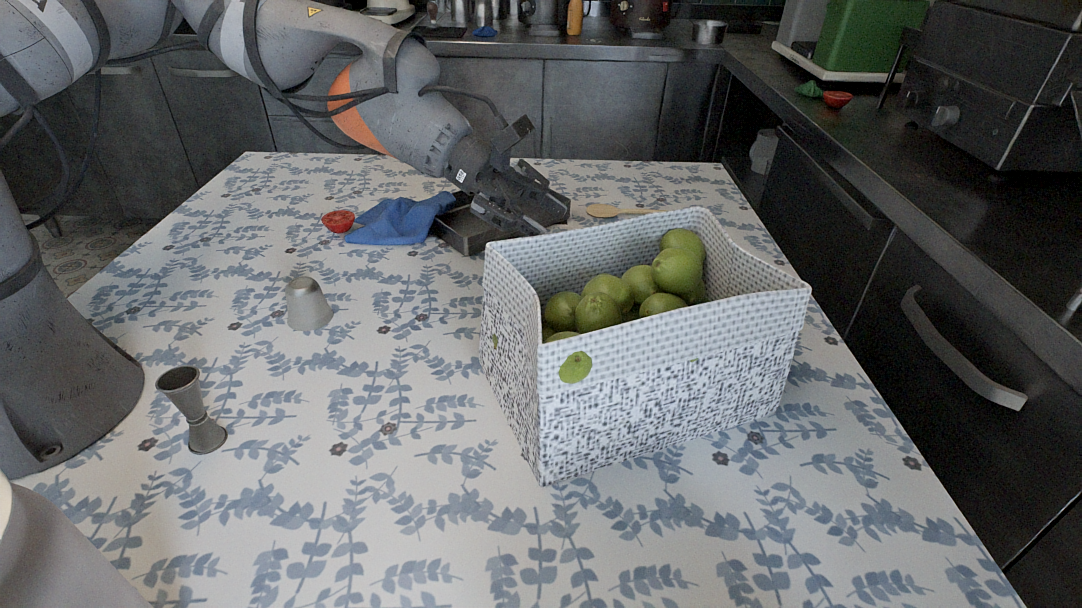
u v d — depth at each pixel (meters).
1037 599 0.689
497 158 0.740
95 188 2.322
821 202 1.254
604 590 0.552
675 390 0.635
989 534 0.765
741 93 1.987
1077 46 0.839
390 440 0.700
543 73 2.040
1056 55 0.853
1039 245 0.808
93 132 0.817
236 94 2.074
